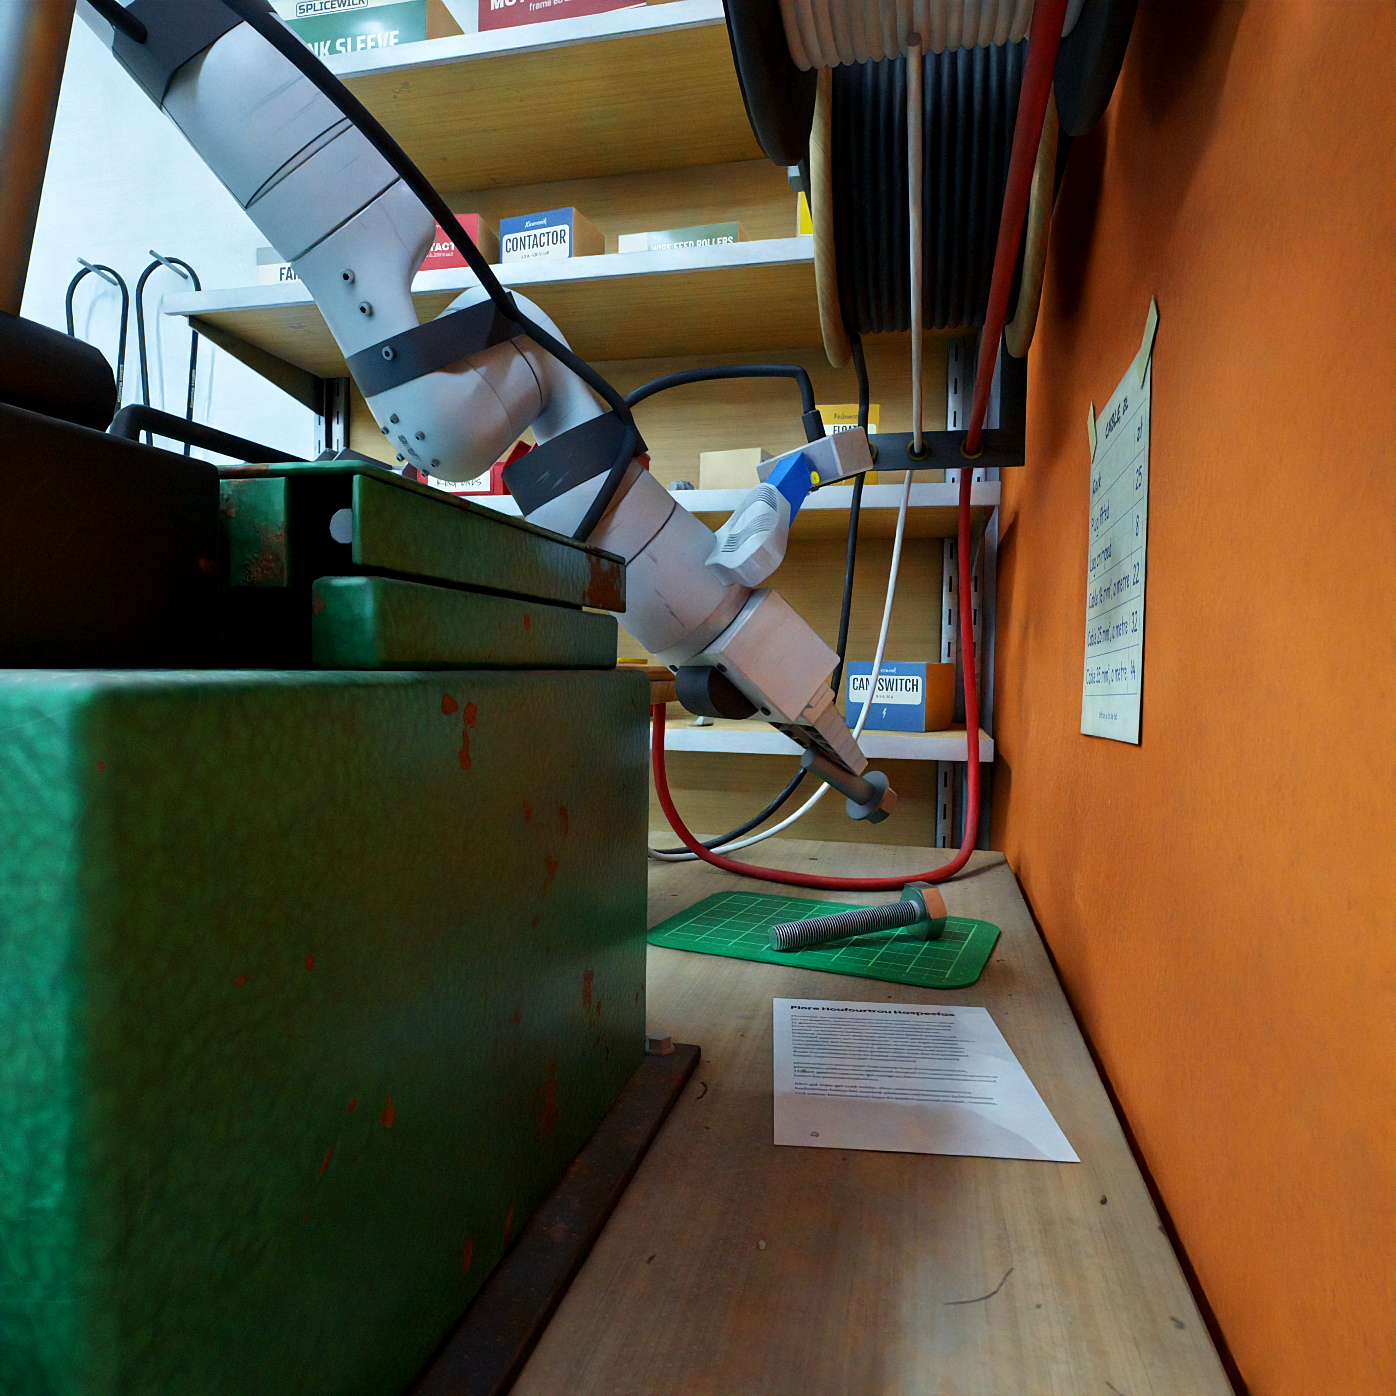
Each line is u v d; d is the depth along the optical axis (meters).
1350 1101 0.232
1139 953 0.458
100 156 1.847
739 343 1.483
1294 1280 0.264
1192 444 0.387
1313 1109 0.254
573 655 0.385
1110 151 0.588
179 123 0.407
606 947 0.400
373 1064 0.230
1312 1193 0.253
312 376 1.676
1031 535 0.985
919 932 0.704
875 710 1.260
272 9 0.408
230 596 0.407
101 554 0.211
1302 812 0.266
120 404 1.803
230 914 0.181
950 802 1.472
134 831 0.159
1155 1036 0.423
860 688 1.271
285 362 1.605
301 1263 0.205
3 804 0.154
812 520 1.305
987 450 0.915
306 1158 0.206
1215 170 0.365
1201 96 0.387
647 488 0.512
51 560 0.199
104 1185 0.155
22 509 0.192
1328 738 0.250
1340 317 0.249
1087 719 0.607
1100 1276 0.321
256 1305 0.191
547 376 0.496
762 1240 0.335
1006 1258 0.330
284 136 0.401
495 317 0.464
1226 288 0.347
